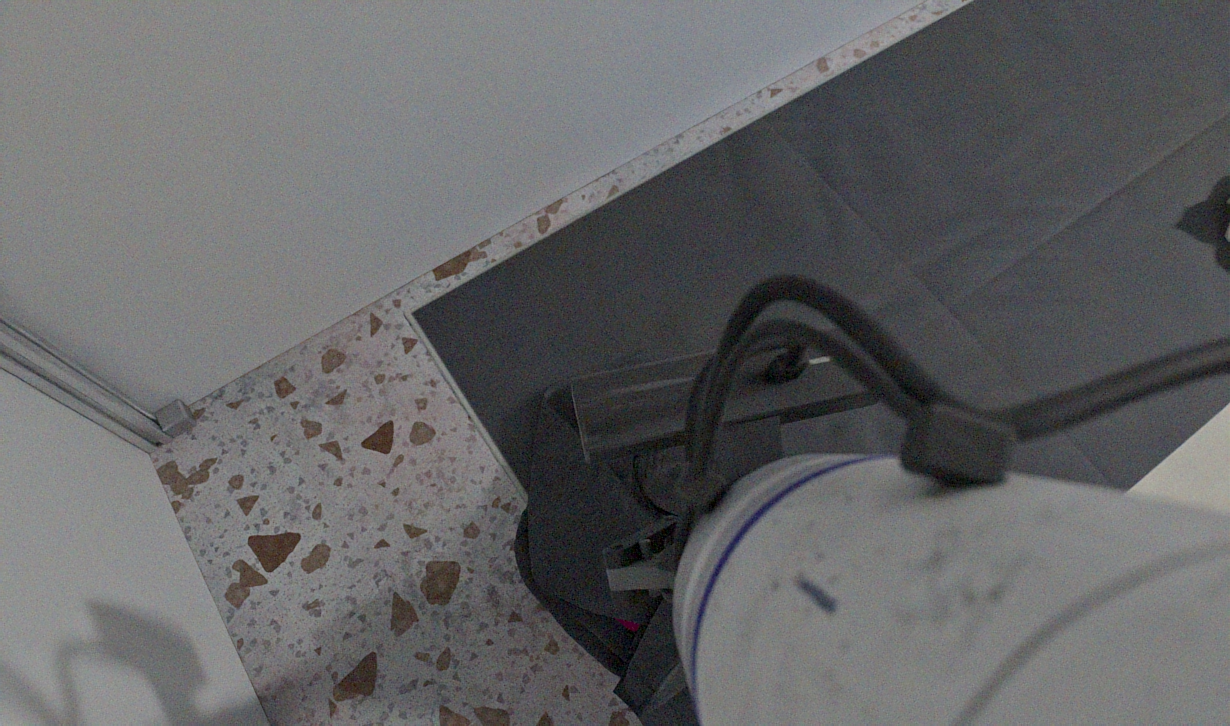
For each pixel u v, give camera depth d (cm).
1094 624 7.8
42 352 44.1
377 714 50.0
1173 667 6.7
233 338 55.8
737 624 15.6
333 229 53.1
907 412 14.5
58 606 35.1
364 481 56.5
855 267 64.2
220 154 43.0
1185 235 65.8
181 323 51.4
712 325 61.8
